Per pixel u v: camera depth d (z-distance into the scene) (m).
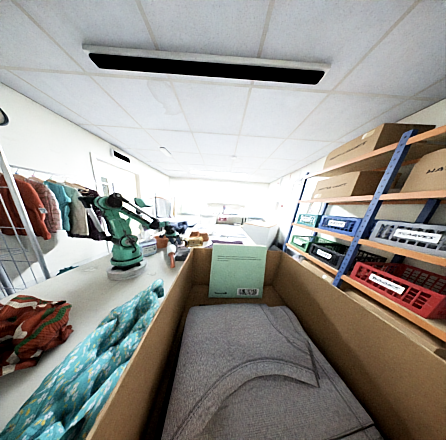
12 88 0.985
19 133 1.052
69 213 1.145
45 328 0.221
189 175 3.613
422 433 0.134
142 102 1.047
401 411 0.149
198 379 0.171
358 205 1.319
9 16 0.585
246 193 4.064
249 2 0.503
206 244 0.945
